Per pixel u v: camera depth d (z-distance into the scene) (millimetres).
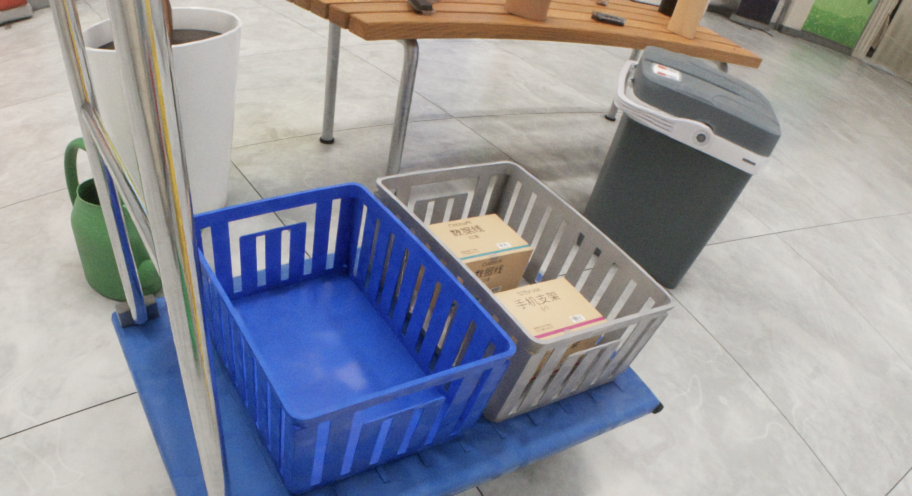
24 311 1055
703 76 793
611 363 666
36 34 2164
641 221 1009
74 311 1047
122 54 192
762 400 926
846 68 3572
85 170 1347
